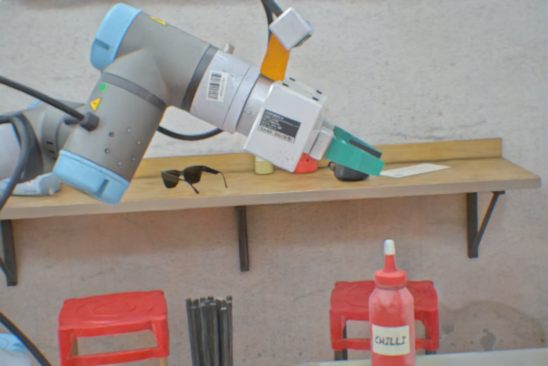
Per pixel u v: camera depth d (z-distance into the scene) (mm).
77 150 767
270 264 3064
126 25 781
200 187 2742
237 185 2743
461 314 3117
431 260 3081
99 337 3087
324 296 3090
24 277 3042
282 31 754
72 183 765
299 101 743
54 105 741
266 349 3115
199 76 780
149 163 2973
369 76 2965
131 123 773
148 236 3032
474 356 1392
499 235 3074
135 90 775
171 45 782
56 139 813
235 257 3055
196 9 2909
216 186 2745
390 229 3057
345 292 2663
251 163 2985
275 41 787
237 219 3005
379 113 2988
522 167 3036
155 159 2971
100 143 766
